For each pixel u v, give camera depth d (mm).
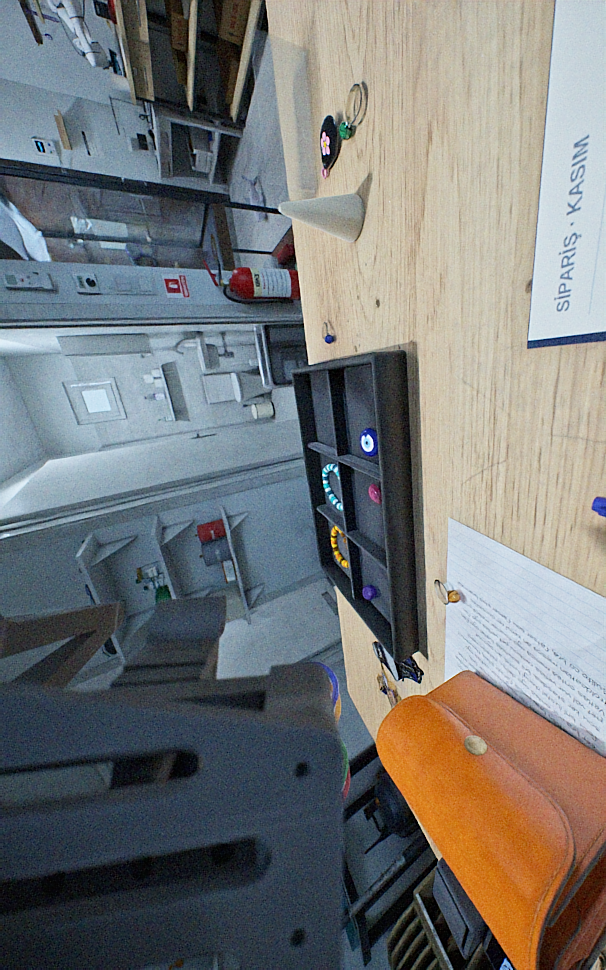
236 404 4338
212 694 64
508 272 151
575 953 112
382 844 2136
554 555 163
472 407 188
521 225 141
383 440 235
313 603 3342
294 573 2257
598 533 141
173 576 1708
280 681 69
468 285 172
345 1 205
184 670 72
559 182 119
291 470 2032
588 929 117
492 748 167
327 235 292
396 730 192
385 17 181
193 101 2474
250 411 4456
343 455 331
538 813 133
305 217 227
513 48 129
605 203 109
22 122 2832
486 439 184
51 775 1766
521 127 132
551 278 129
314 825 51
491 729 184
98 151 3108
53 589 1557
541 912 108
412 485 261
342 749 54
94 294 1369
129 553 1688
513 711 193
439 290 190
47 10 2263
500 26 131
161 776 62
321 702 62
